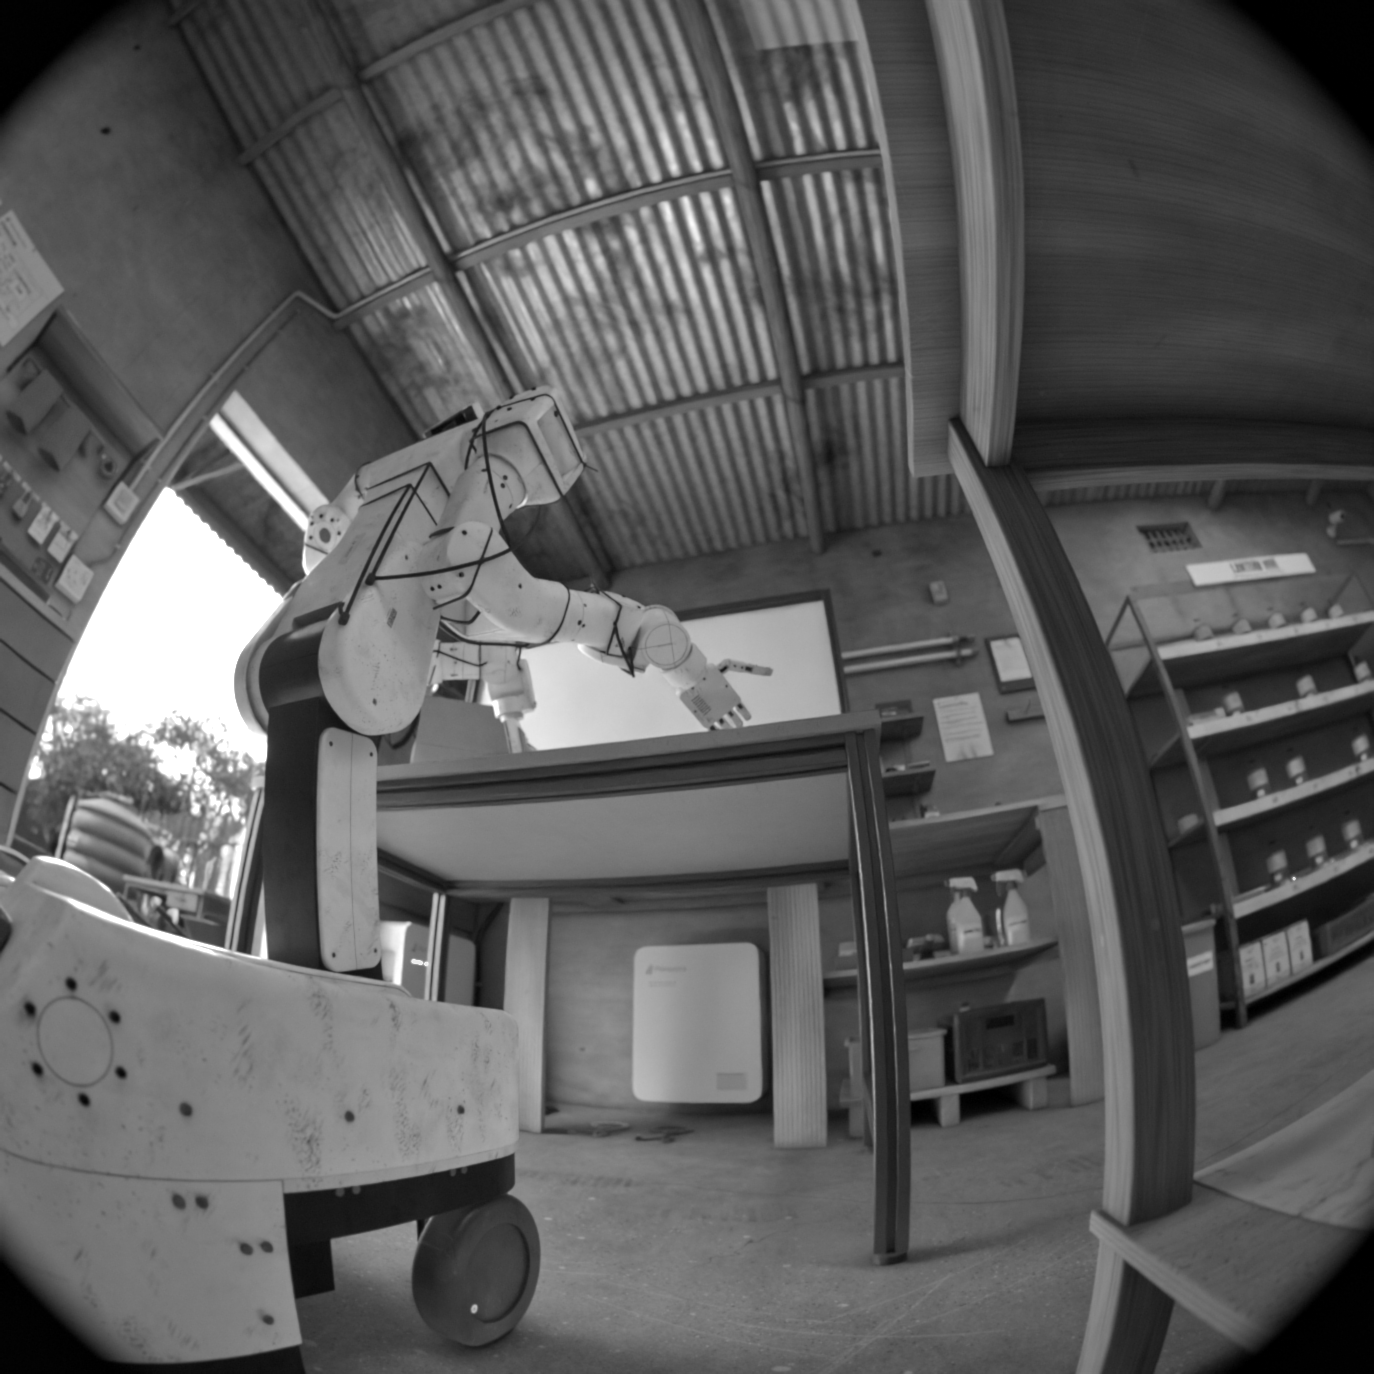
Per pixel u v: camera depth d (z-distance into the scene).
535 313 2.184
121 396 1.007
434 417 2.591
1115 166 0.262
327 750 0.601
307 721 0.605
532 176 1.673
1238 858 1.757
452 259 1.895
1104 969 0.292
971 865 2.134
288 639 0.638
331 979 0.488
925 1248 0.530
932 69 0.237
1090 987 1.260
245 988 0.259
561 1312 0.410
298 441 1.900
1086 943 1.324
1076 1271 0.333
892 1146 0.602
